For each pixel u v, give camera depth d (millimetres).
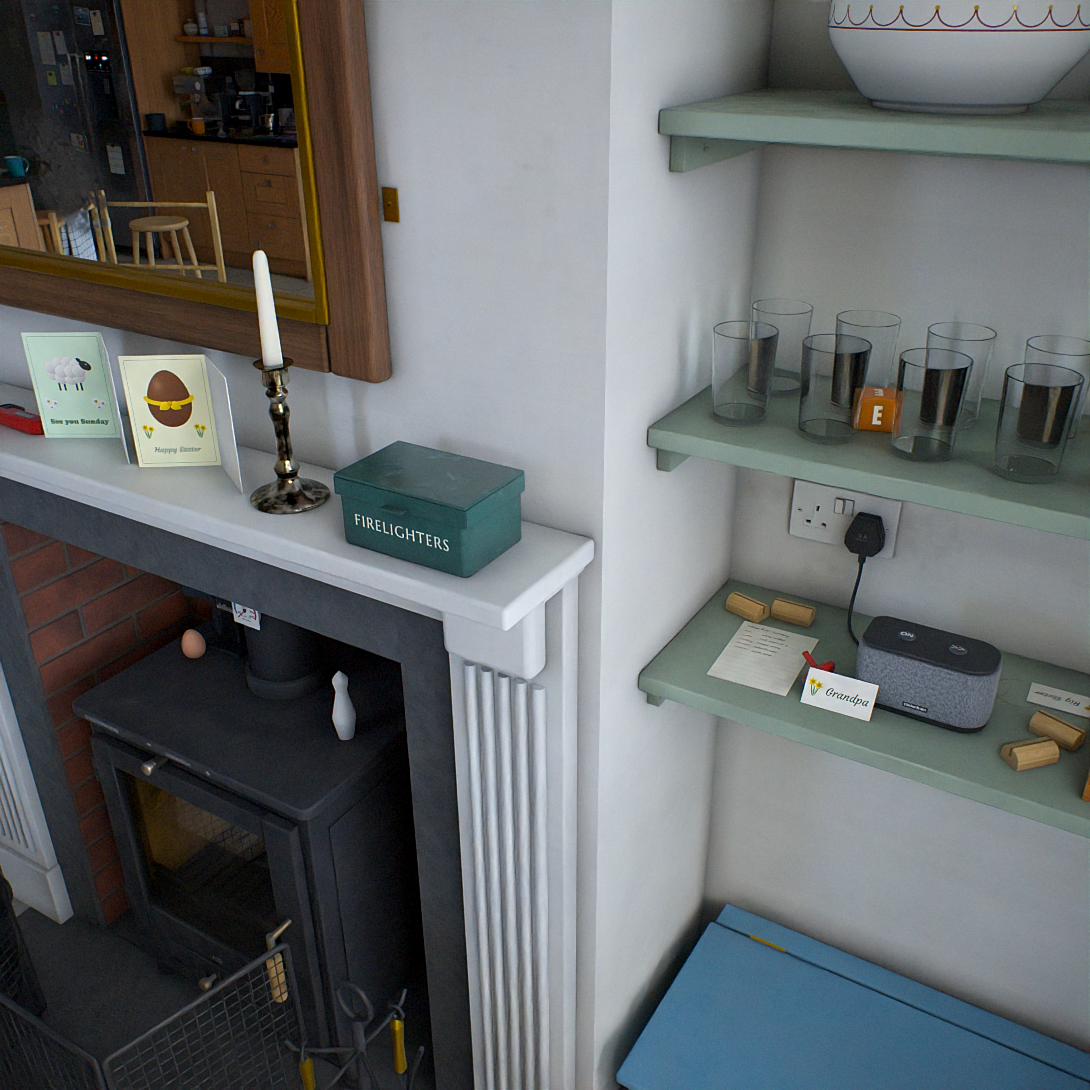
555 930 1478
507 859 1457
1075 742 1245
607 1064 1671
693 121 1072
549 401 1174
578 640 1291
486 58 1051
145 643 2251
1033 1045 1596
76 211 1429
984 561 1408
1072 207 1195
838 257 1351
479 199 1119
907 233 1296
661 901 1713
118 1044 2084
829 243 1349
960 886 1629
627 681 1374
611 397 1148
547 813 1391
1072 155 914
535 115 1048
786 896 1819
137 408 1365
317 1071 2029
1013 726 1295
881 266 1328
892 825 1649
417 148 1134
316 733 1818
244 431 1457
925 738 1276
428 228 1167
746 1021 1636
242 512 1279
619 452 1196
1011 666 1409
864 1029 1622
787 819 1752
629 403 1189
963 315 1300
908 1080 1547
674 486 1356
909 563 1464
